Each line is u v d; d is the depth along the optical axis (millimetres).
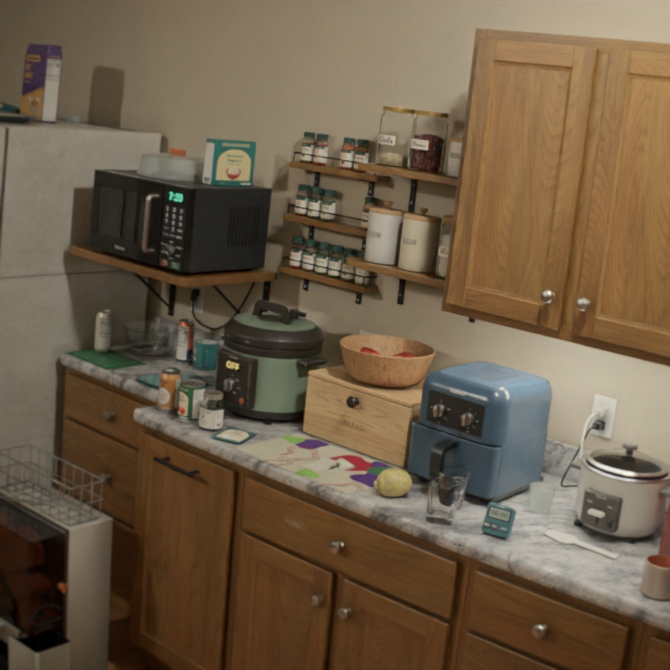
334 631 2872
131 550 3623
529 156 2796
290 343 3276
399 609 2711
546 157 2767
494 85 2846
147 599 3311
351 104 3545
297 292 3717
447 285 2980
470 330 3310
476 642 2576
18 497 3271
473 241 2904
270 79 3752
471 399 2821
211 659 3141
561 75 2731
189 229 3401
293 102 3693
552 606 2448
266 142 3774
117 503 3652
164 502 3233
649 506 2667
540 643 2470
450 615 2628
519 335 3210
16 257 3625
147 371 3719
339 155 3583
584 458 2787
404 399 3058
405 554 2691
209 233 3473
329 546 2797
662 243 2591
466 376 2902
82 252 3700
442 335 3372
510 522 2613
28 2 4599
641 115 2608
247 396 3265
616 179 2652
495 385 2842
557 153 2748
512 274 2841
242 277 3590
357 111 3531
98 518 3214
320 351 3395
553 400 3151
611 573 2474
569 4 3065
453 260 2939
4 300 3614
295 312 3431
